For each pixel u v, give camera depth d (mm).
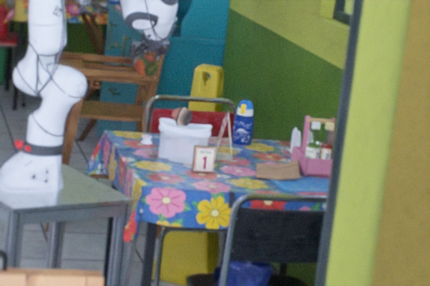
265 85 5733
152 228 3958
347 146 2150
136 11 4123
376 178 2015
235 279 3860
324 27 4999
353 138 2125
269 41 5714
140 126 6220
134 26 4158
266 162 4421
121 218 3910
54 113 3858
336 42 4854
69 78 3808
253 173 4237
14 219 3677
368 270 2024
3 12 8466
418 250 2015
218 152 4490
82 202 3814
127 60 6175
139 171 4084
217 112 5047
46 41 3798
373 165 2030
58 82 3813
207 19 6417
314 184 4173
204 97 5046
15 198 3773
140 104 6183
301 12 5294
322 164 4293
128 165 4149
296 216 3690
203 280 3998
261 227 3675
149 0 4139
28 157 3878
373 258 2006
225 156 4435
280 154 4574
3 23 8483
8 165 3883
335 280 2167
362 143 2083
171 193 3906
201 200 3934
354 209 2100
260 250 3699
